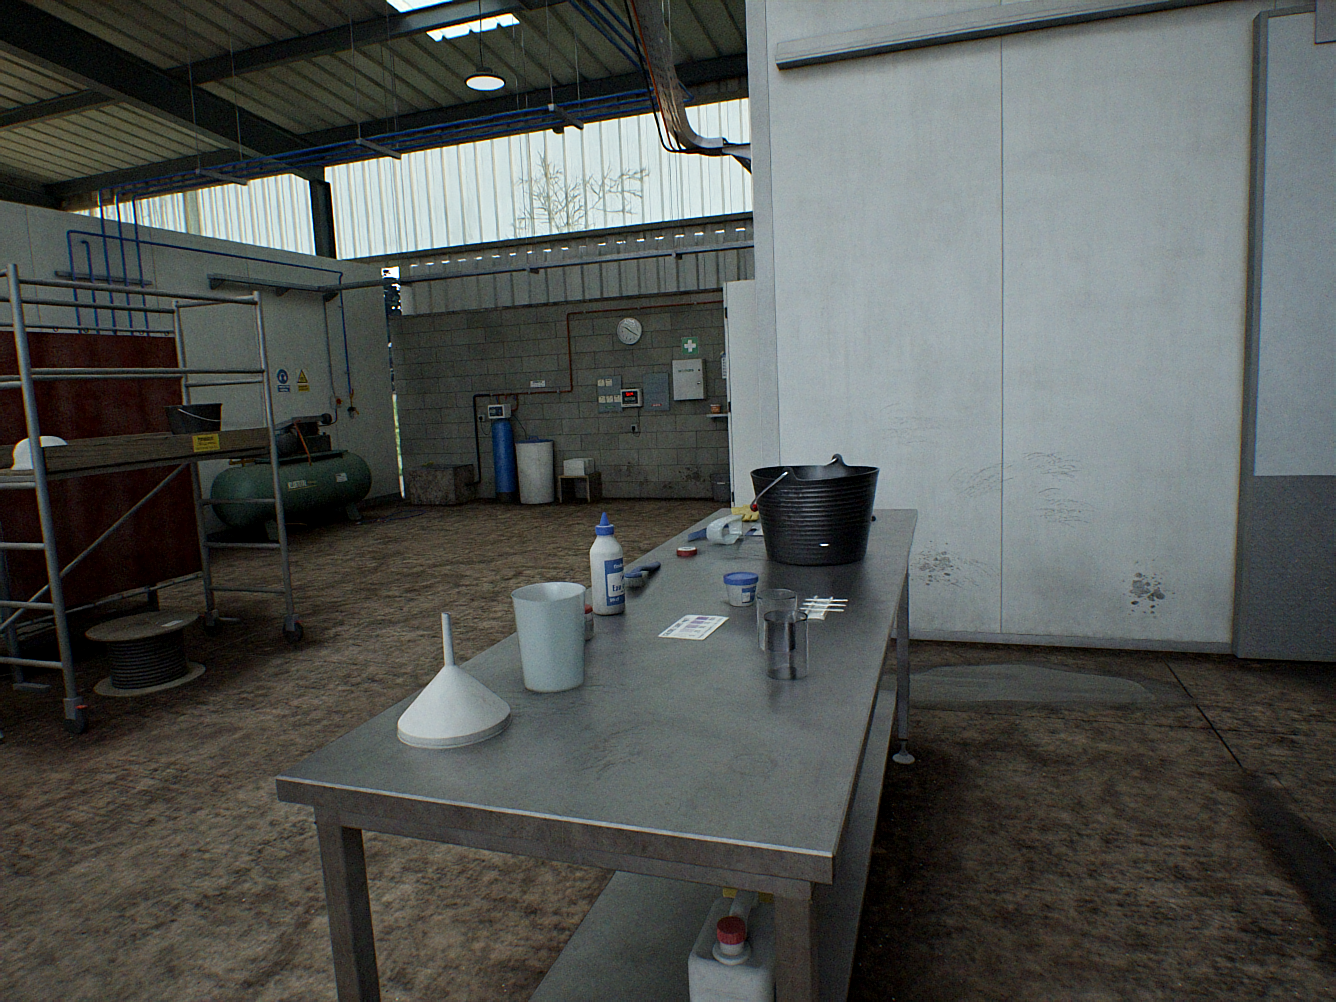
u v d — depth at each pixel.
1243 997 1.757
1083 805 2.588
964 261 3.999
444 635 1.164
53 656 4.701
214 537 8.421
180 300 8.044
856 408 4.261
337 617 5.289
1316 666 3.627
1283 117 3.415
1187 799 2.585
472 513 9.617
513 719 1.196
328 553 7.527
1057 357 3.926
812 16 4.064
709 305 9.656
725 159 9.703
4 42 7.349
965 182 3.949
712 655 1.436
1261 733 3.009
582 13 4.303
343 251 11.572
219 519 8.487
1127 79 3.673
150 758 3.265
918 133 3.985
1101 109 3.723
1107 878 2.209
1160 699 3.370
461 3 8.079
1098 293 3.832
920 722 3.278
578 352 10.267
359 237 11.404
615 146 10.061
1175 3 3.524
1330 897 2.072
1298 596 3.637
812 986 0.880
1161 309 3.758
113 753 3.326
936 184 3.991
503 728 1.158
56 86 9.615
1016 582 4.125
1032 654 3.988
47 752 3.358
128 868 2.477
